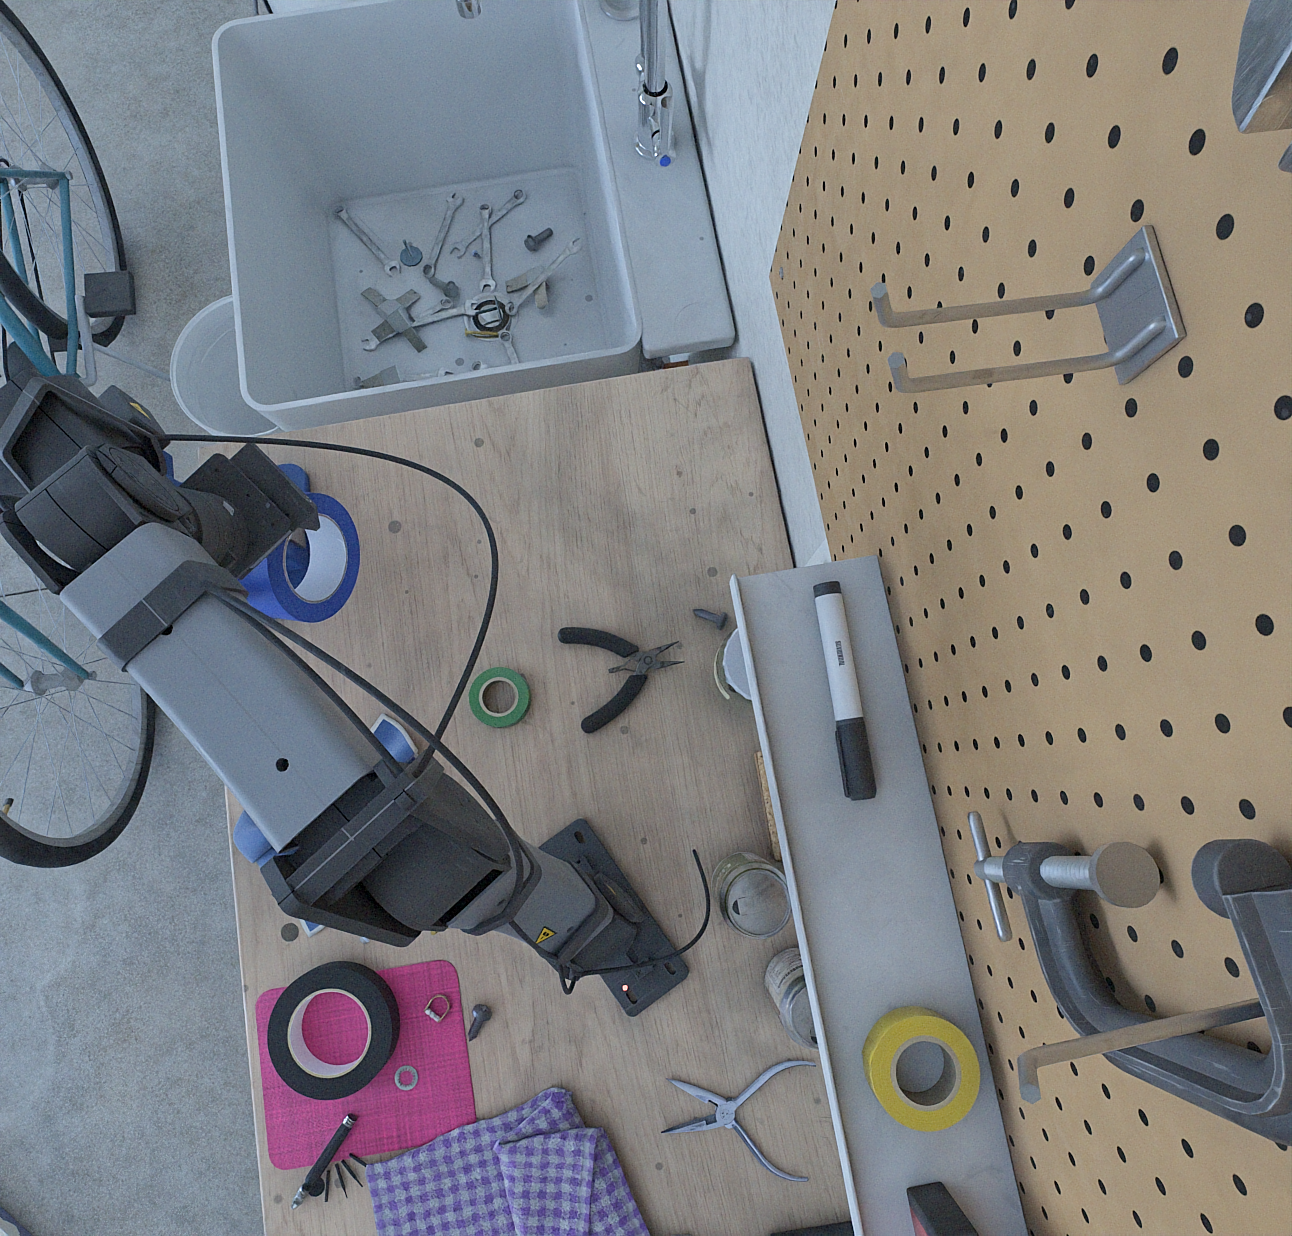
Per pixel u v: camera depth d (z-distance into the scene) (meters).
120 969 1.624
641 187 0.961
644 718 0.815
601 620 0.832
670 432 0.866
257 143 1.065
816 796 0.481
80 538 0.379
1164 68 0.208
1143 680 0.261
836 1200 0.741
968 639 0.391
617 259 1.010
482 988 0.771
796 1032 0.654
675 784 0.804
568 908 0.583
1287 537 0.196
